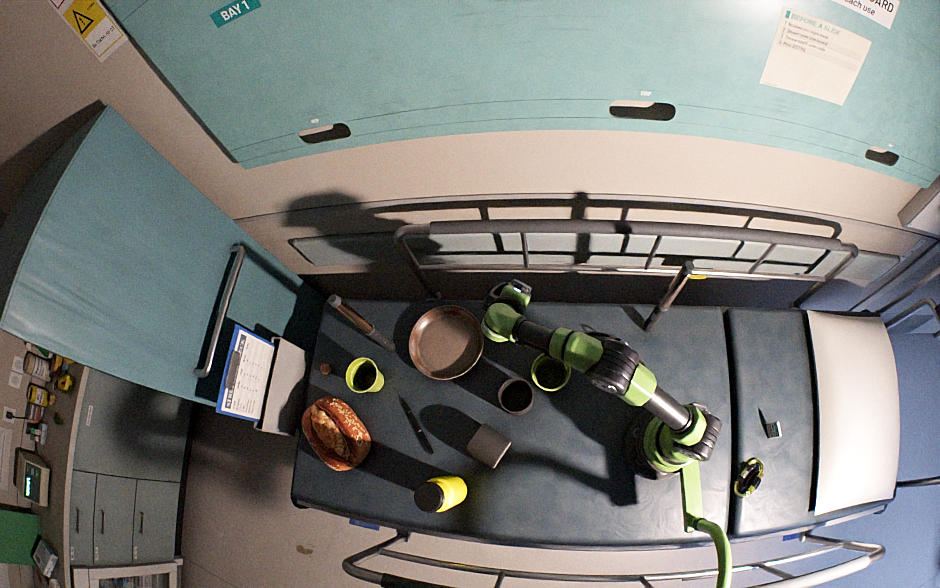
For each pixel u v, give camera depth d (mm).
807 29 282
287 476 1760
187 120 673
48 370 1262
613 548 824
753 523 673
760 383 798
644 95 507
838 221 654
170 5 371
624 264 1092
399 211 987
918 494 818
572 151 712
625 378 491
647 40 415
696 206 782
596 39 436
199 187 922
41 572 814
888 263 683
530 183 827
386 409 1014
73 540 980
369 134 679
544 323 1005
